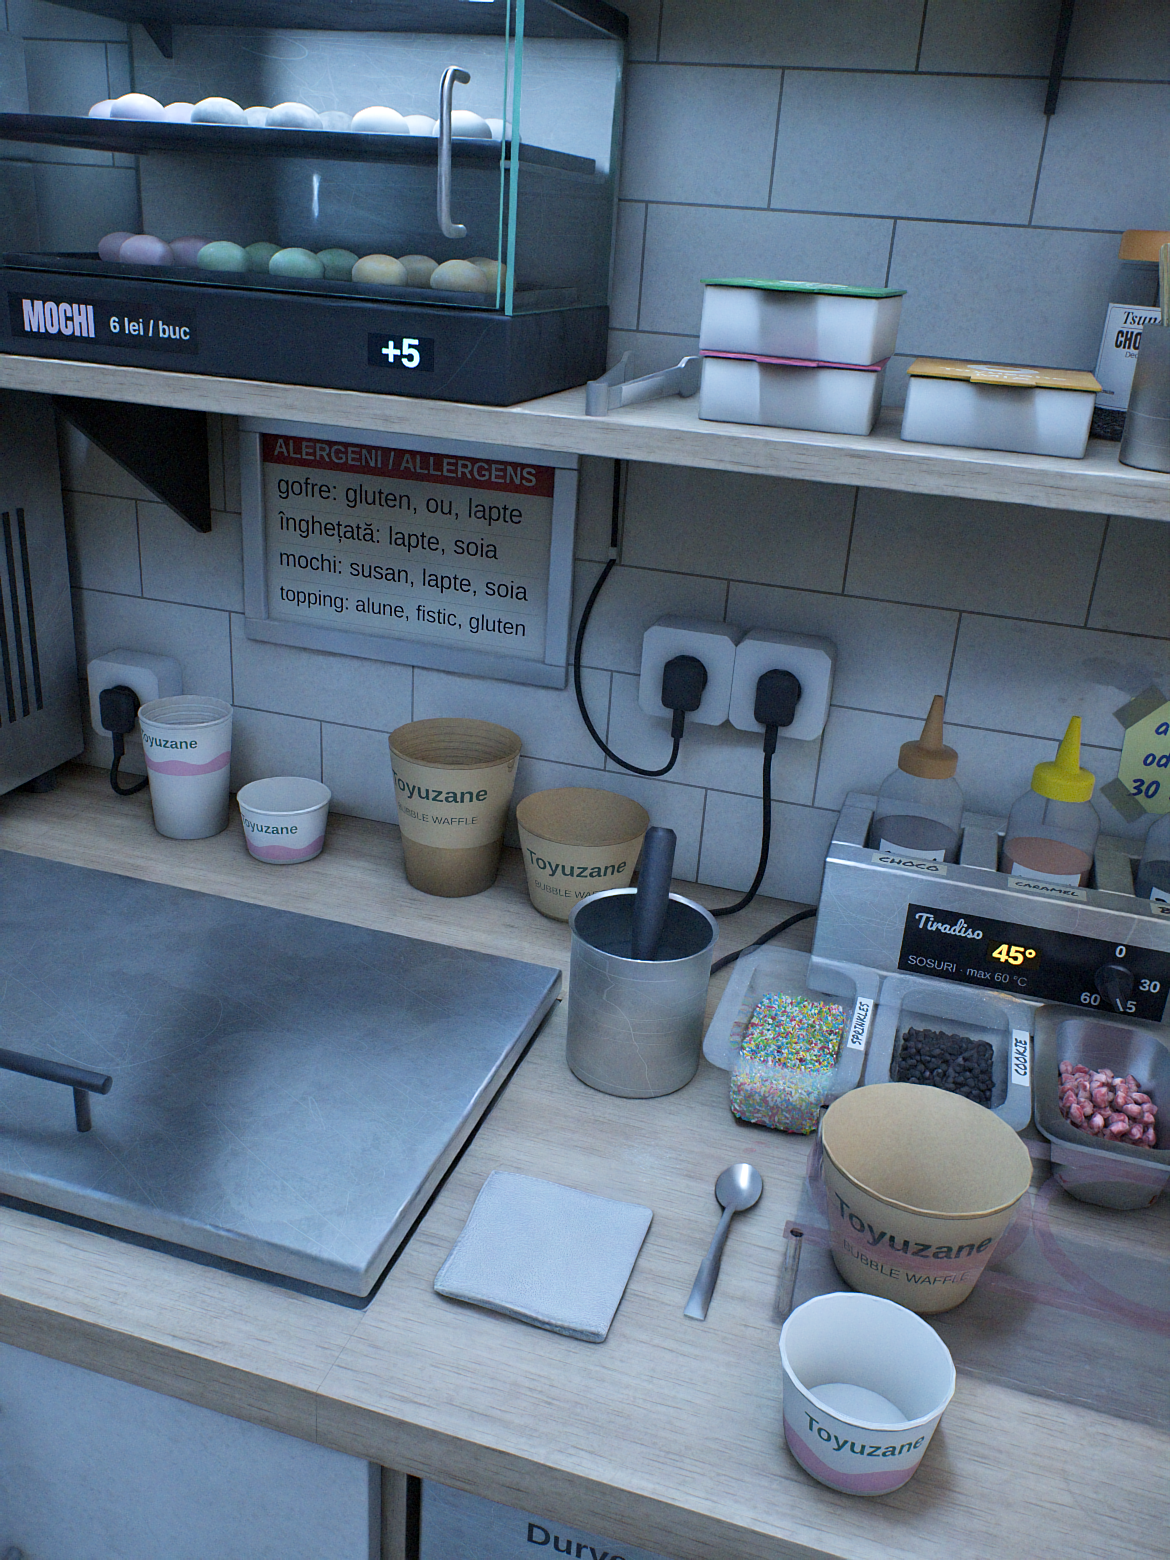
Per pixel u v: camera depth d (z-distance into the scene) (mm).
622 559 1196
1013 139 992
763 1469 680
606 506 1183
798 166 1041
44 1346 760
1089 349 1026
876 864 1051
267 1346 733
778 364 896
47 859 1183
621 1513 671
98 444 1126
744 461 875
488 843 1216
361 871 1266
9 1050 845
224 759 1296
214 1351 727
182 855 1273
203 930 1086
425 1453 698
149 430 1185
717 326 902
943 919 1044
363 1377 718
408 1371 723
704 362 909
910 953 1063
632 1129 930
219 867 1255
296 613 1312
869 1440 645
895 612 1141
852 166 1030
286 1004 993
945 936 1049
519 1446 684
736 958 1154
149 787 1414
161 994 995
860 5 990
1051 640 1111
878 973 1078
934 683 1153
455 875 1217
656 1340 755
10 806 1349
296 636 1312
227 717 1281
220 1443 768
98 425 1116
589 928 1002
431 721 1262
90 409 1103
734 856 1267
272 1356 727
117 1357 745
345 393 941
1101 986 1005
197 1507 796
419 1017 989
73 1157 821
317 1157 836
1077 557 1082
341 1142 851
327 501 1260
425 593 1263
